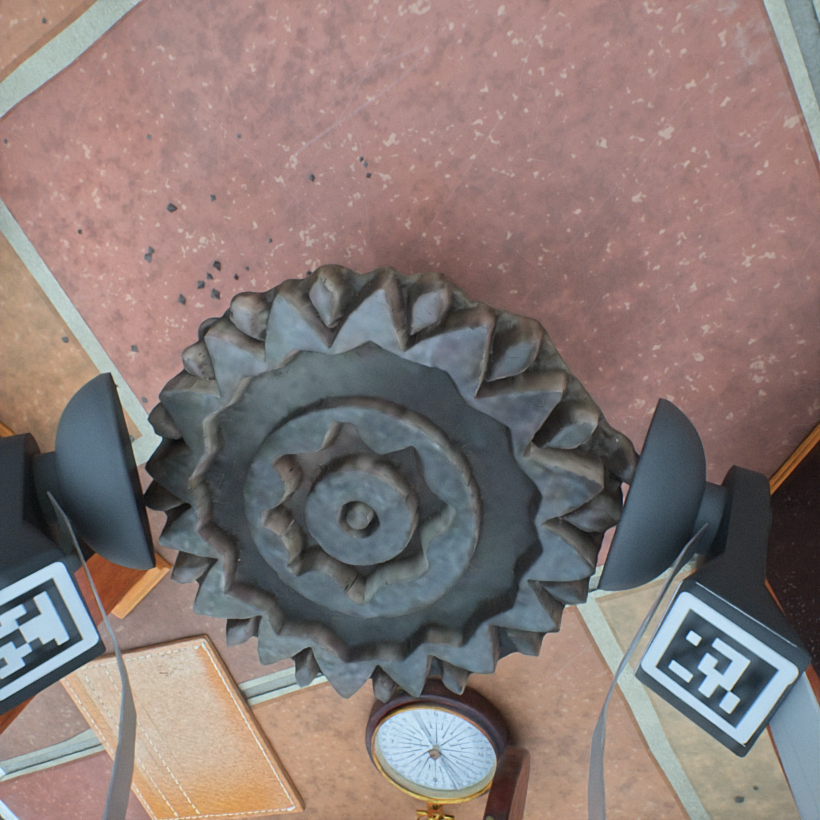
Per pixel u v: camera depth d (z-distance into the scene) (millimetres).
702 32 159
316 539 138
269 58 180
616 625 229
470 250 190
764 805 248
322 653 150
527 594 133
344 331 119
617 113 169
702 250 178
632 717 244
